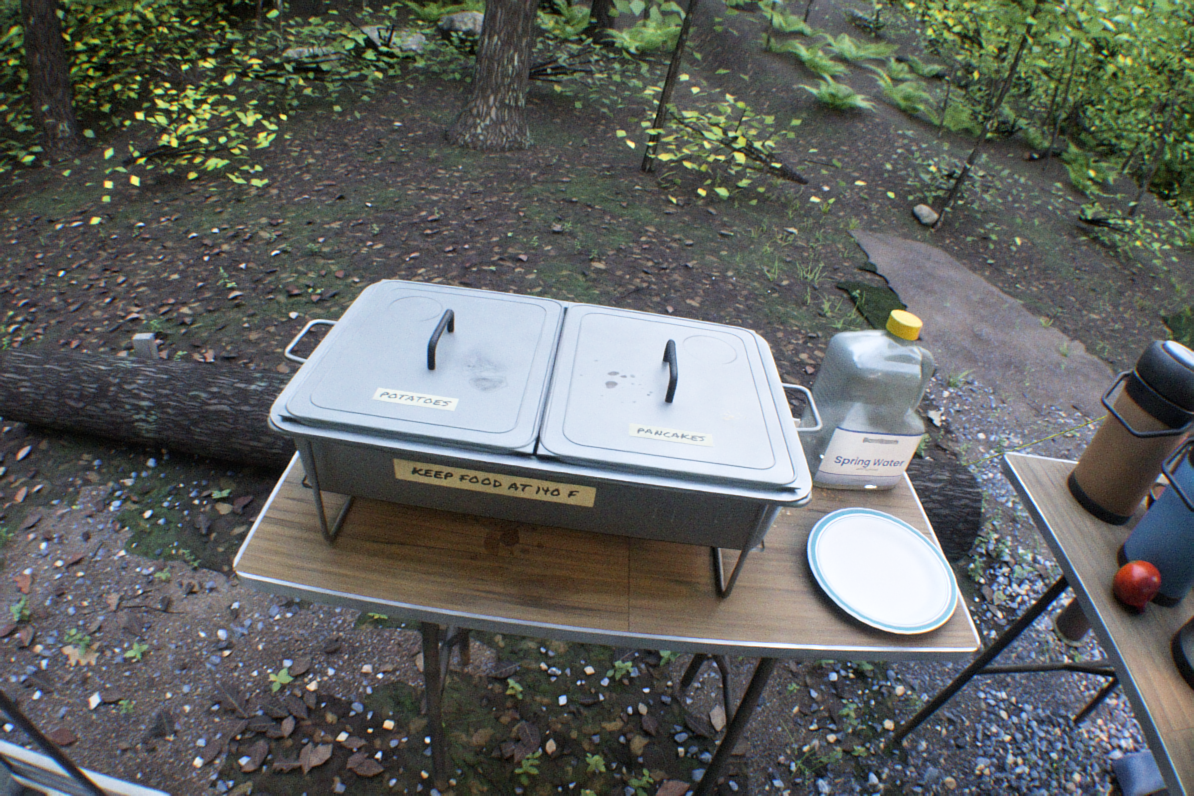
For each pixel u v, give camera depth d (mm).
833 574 788
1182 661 675
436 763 1095
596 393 722
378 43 6092
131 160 3326
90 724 1072
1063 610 1678
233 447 1664
